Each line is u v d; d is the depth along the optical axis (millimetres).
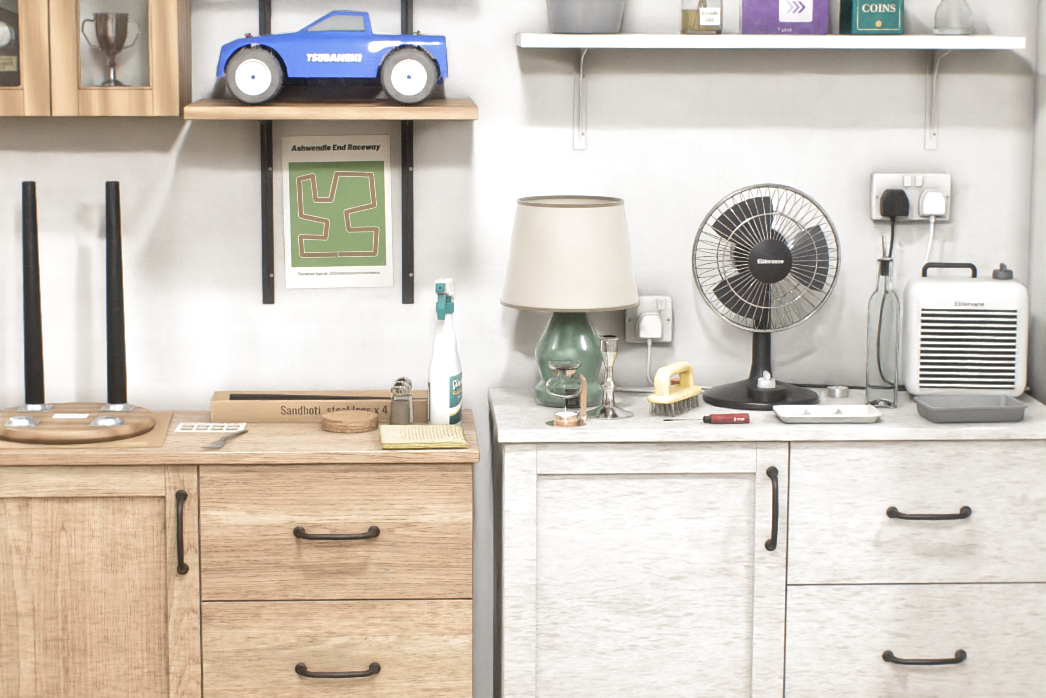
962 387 4145
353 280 4291
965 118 4303
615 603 3968
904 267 4340
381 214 4275
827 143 4297
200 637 3969
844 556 3967
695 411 4076
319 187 4262
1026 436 3938
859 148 4301
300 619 3968
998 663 4010
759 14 4125
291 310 4295
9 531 3928
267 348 4304
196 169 4247
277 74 3898
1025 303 4120
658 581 3966
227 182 4253
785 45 4066
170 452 3901
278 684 3983
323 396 4251
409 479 3940
